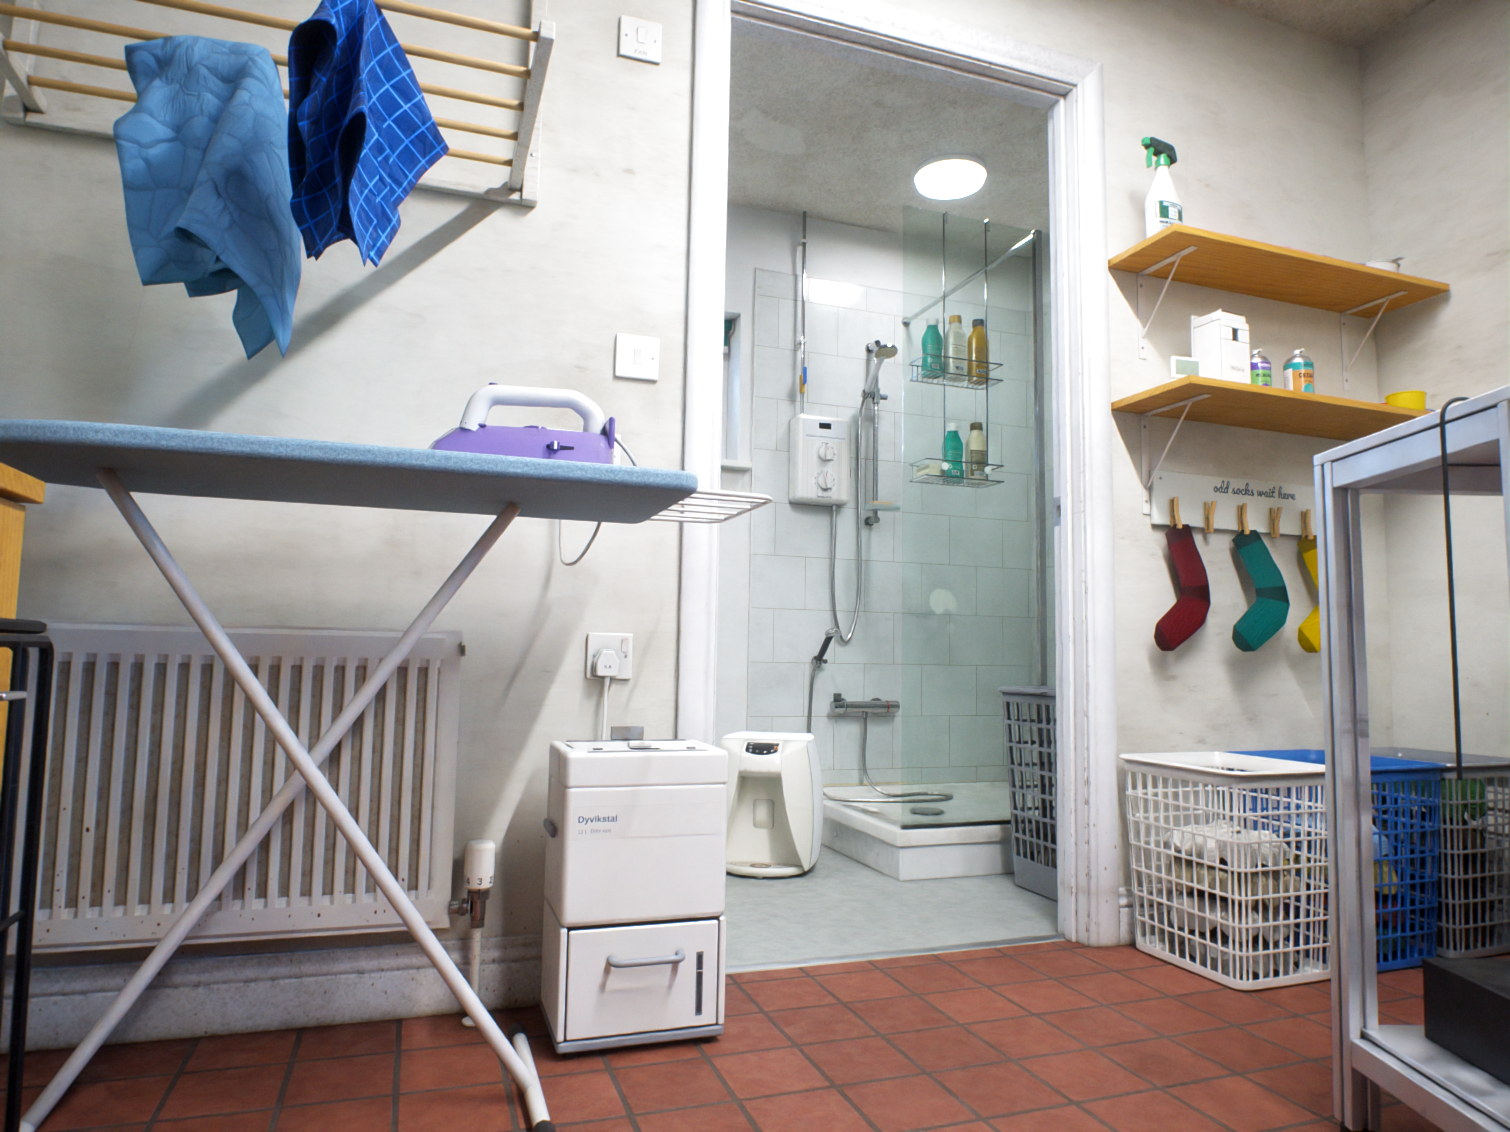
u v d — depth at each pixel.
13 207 1.525
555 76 1.848
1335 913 1.269
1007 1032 1.592
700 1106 1.312
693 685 1.819
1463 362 2.321
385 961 1.605
